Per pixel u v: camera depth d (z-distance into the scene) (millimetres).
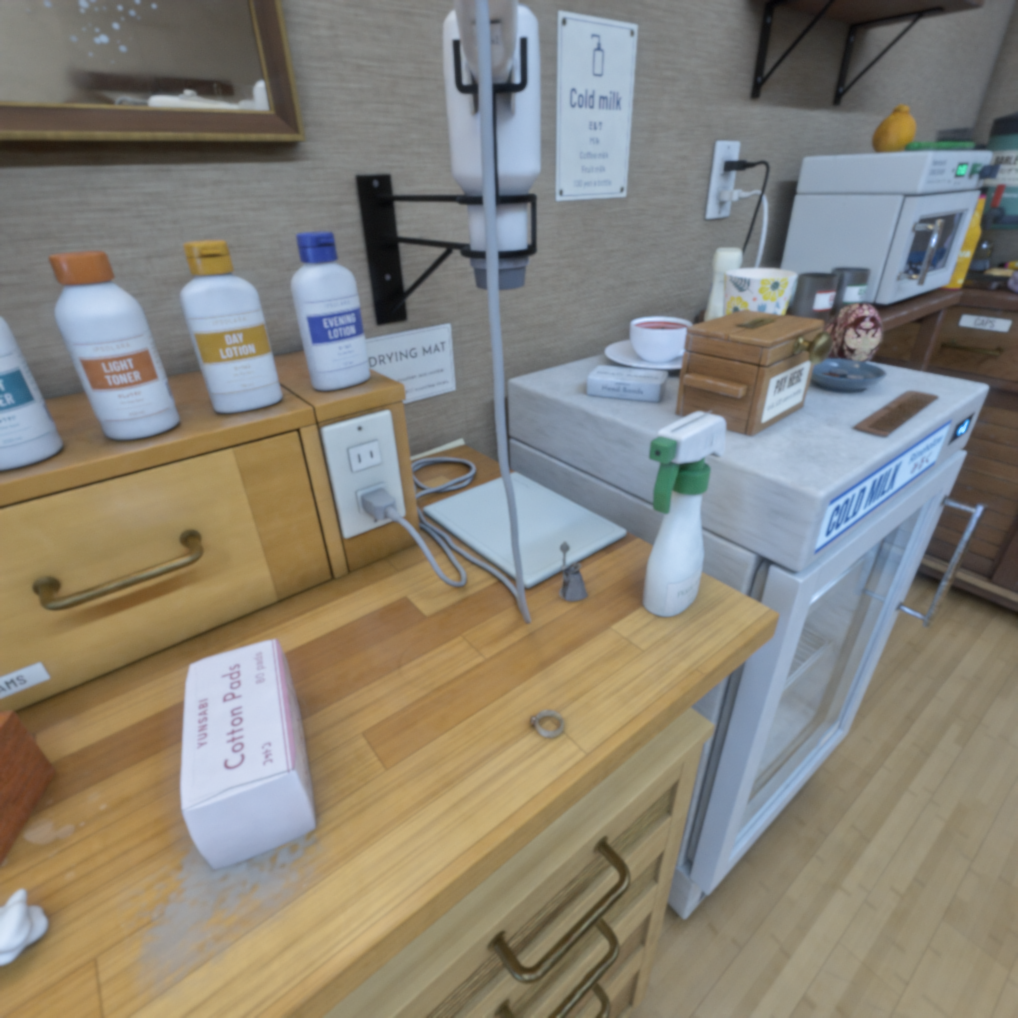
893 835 1084
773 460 570
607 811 460
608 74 787
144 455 429
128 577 421
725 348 606
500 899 406
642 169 894
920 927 952
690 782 564
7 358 380
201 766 328
